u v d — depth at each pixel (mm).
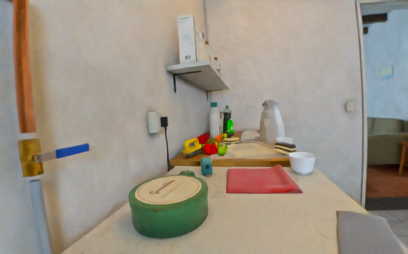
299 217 329
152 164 689
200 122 1438
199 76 1030
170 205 301
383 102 2920
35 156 245
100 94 454
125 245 285
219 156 822
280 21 1647
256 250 258
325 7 1531
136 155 591
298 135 1677
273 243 269
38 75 307
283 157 723
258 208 376
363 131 1525
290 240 271
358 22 1468
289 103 1679
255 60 1734
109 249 275
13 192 257
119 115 522
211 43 1837
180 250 269
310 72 1611
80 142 389
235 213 365
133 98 593
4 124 253
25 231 267
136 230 325
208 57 1220
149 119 668
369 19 2695
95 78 440
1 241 232
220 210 381
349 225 281
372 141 2335
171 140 873
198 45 888
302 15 1590
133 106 591
